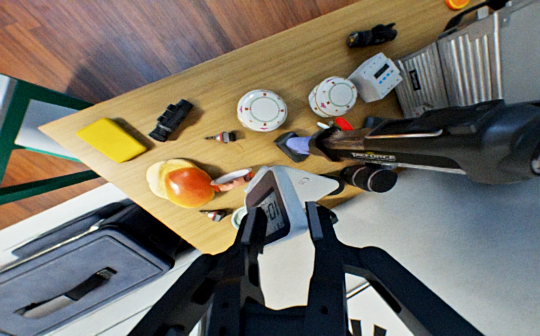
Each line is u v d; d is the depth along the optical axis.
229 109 0.354
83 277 0.371
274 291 0.342
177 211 0.390
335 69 0.384
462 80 0.324
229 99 0.348
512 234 0.265
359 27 0.371
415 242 0.315
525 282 0.213
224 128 0.362
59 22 0.785
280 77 0.360
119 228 0.375
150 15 0.855
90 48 0.836
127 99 0.307
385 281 0.064
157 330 0.070
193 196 0.331
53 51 0.808
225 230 0.435
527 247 0.243
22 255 0.413
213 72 0.327
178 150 0.352
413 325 0.059
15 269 0.337
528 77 0.303
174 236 0.520
